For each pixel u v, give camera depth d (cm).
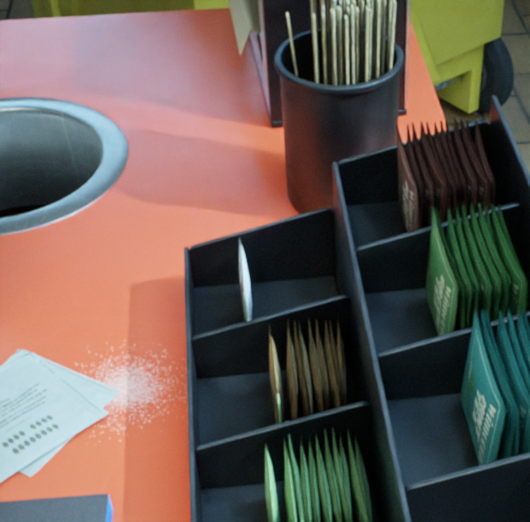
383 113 69.7
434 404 54.5
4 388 62.5
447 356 53.1
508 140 59.9
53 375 63.3
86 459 59.4
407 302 60.1
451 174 59.1
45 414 60.8
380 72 71.0
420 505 47.4
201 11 97.2
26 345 65.8
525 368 48.1
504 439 48.4
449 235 56.4
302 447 54.4
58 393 62.2
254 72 89.5
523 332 50.0
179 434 60.7
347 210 66.2
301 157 71.6
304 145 70.7
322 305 60.8
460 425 53.5
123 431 60.8
